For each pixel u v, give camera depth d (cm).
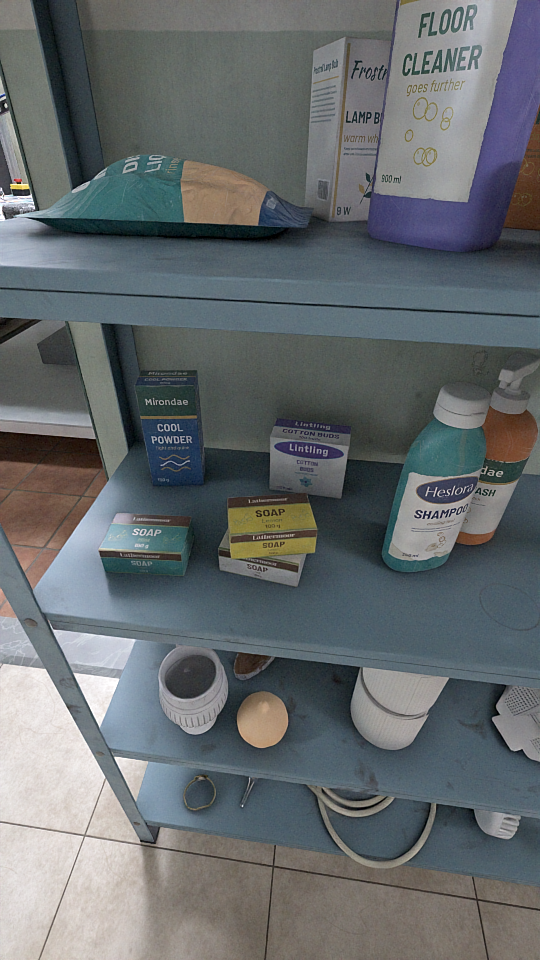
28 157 49.6
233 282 22.7
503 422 43.4
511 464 44.8
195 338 60.0
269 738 60.5
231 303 23.4
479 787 60.3
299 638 42.1
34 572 148.2
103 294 23.9
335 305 22.8
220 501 58.1
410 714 58.0
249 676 71.3
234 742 64.3
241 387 63.6
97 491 183.3
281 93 43.7
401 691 55.1
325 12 40.0
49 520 168.7
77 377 216.2
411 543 45.5
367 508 57.5
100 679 119.0
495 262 26.7
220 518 55.4
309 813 84.2
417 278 23.0
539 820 84.0
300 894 85.4
